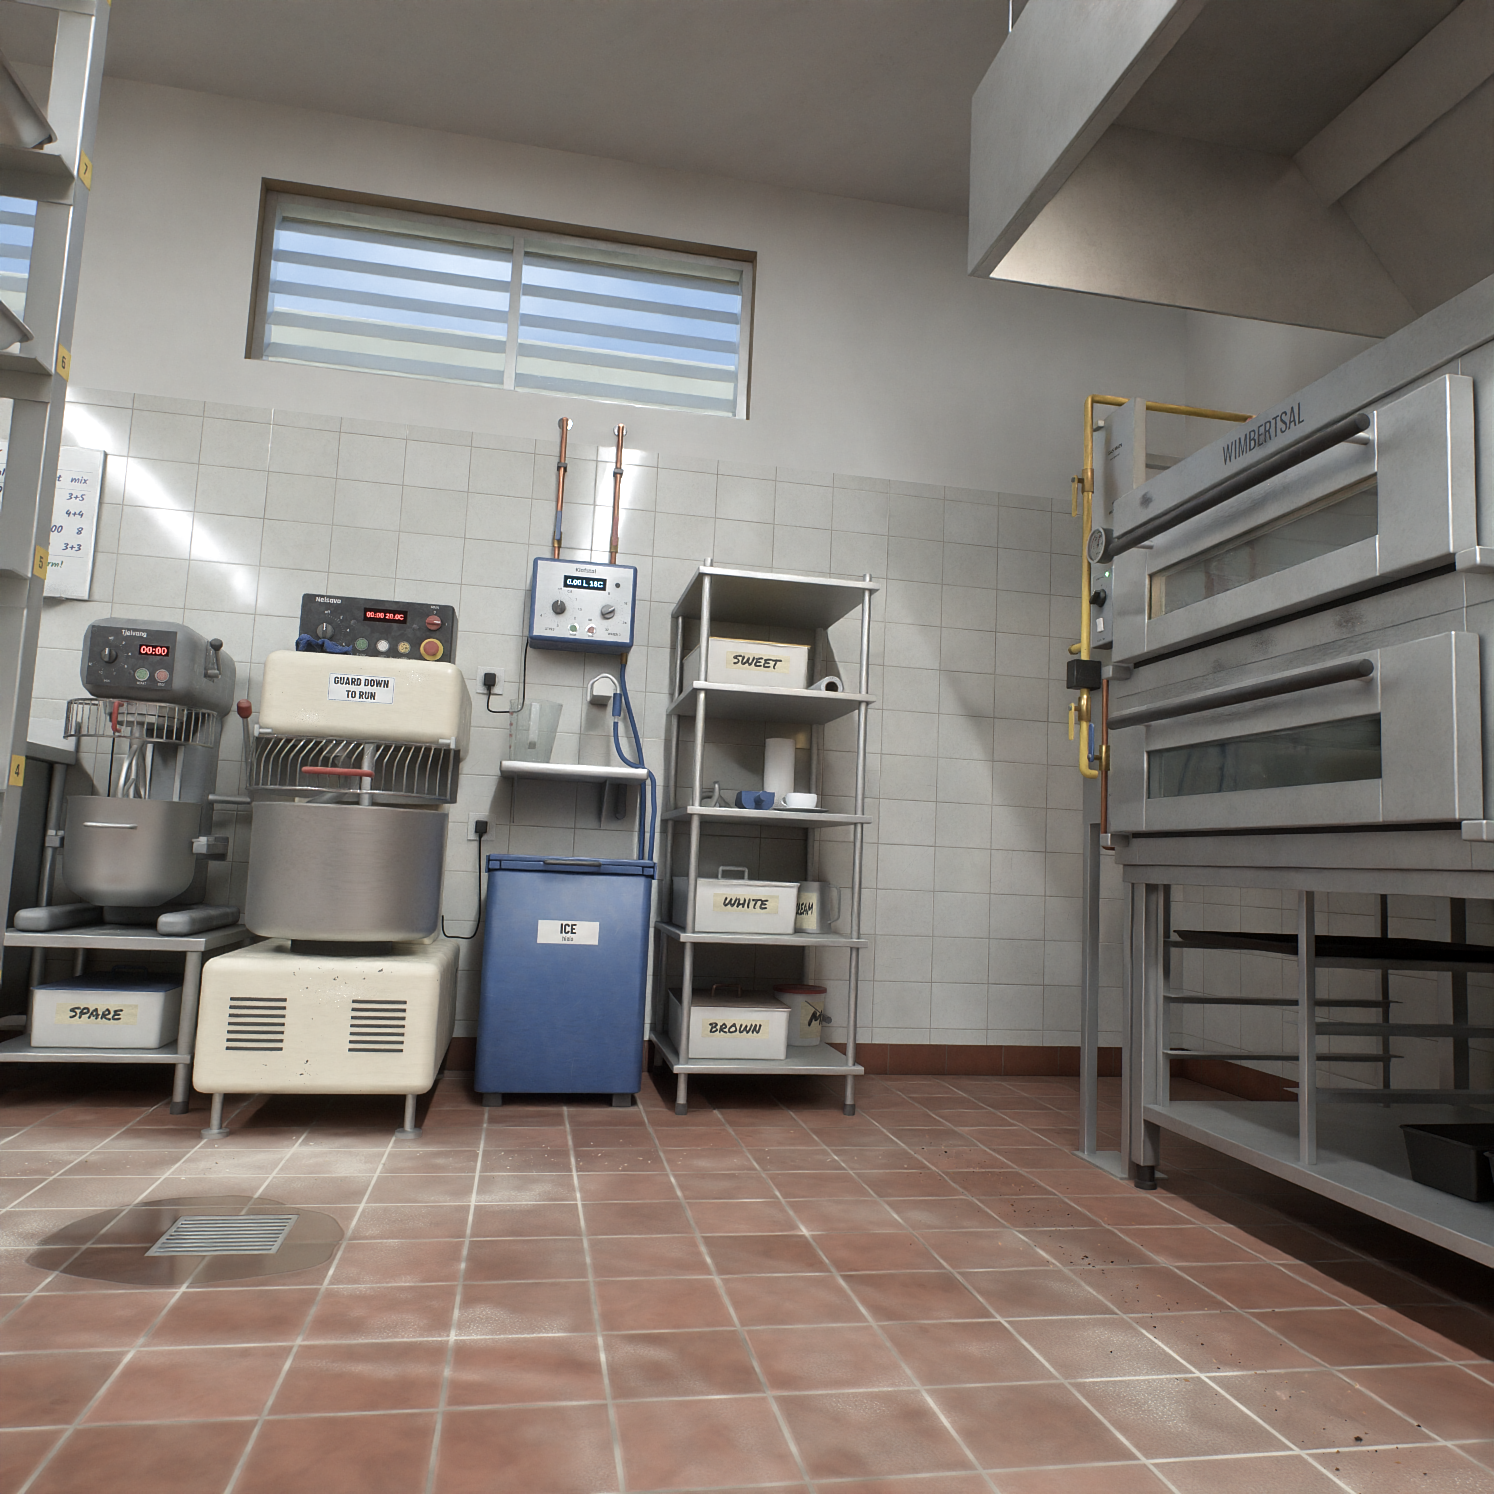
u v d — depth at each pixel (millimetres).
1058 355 3998
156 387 3392
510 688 3513
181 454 3388
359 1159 2368
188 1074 2705
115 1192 2076
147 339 3400
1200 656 2253
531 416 3607
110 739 3275
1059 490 3948
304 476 3452
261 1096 2914
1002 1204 2254
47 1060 2640
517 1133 2649
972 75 3275
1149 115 2665
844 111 3456
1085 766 2720
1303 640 1952
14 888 3021
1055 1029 3757
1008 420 3935
